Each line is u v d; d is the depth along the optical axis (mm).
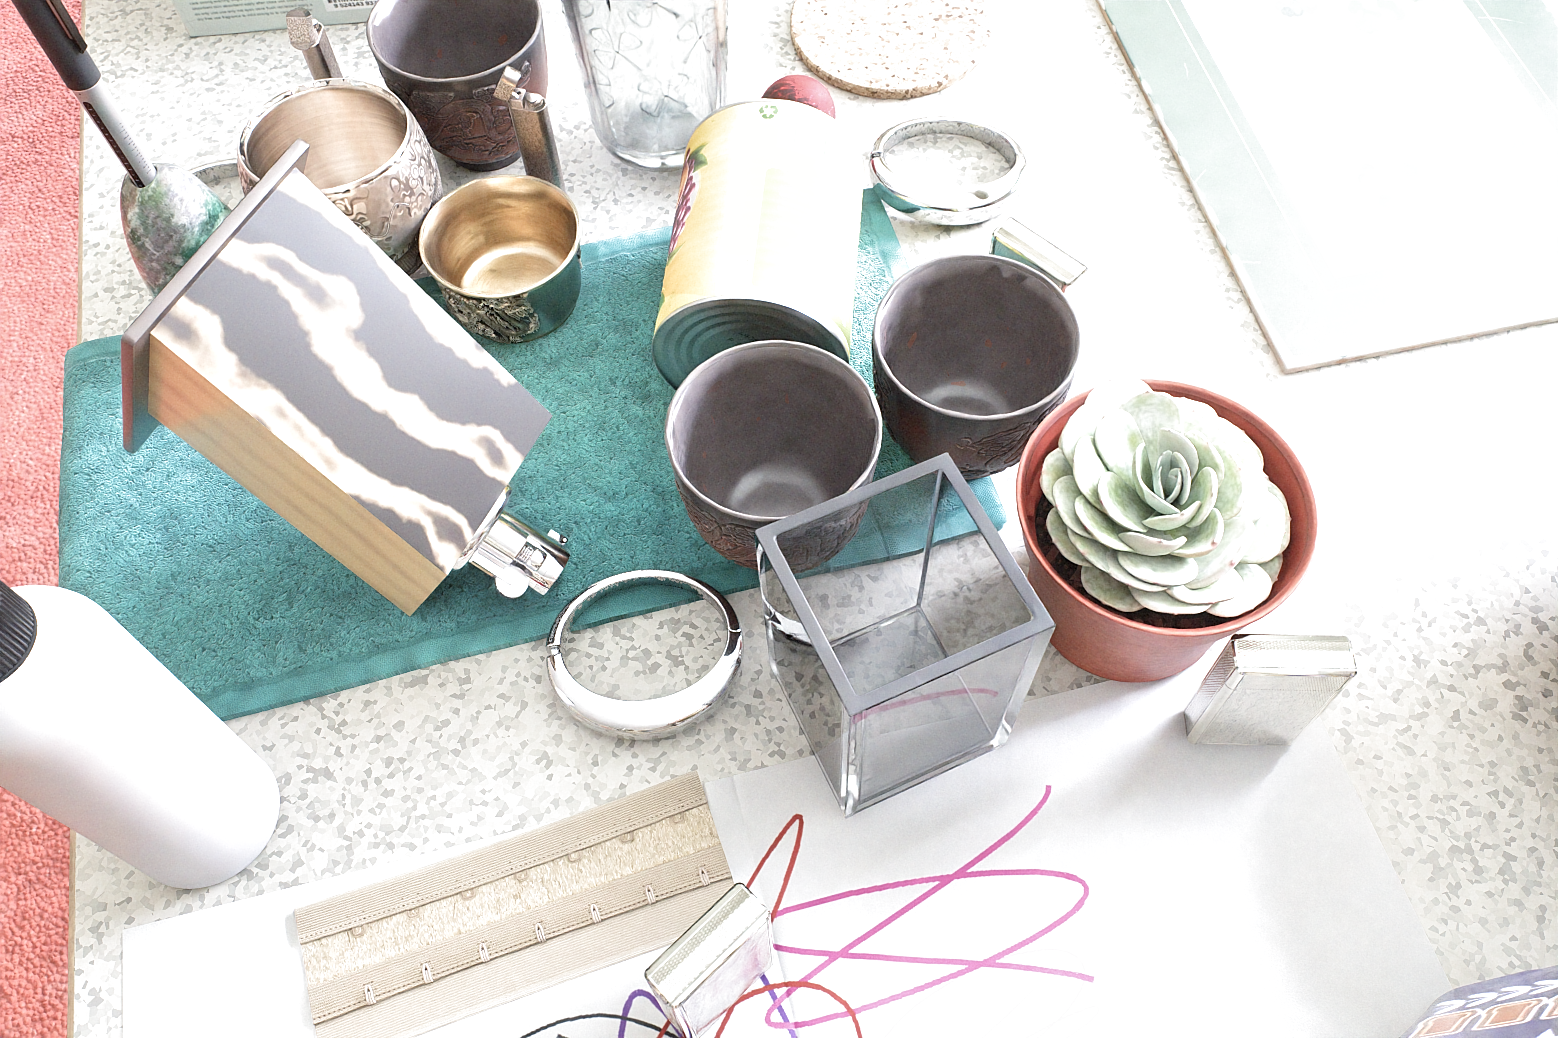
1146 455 435
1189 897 444
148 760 373
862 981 432
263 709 480
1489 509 518
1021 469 447
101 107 459
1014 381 521
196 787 400
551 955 437
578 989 432
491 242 575
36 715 334
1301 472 446
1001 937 438
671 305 489
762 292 474
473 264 573
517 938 438
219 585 503
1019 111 630
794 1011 427
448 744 474
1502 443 534
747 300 475
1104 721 476
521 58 554
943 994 430
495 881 449
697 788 463
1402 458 530
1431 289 568
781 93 589
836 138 526
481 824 460
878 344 469
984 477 523
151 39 661
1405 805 460
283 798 465
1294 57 640
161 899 448
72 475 528
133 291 580
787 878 449
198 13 650
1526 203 592
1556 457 530
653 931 440
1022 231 509
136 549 510
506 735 476
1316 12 656
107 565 506
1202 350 558
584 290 572
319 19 660
